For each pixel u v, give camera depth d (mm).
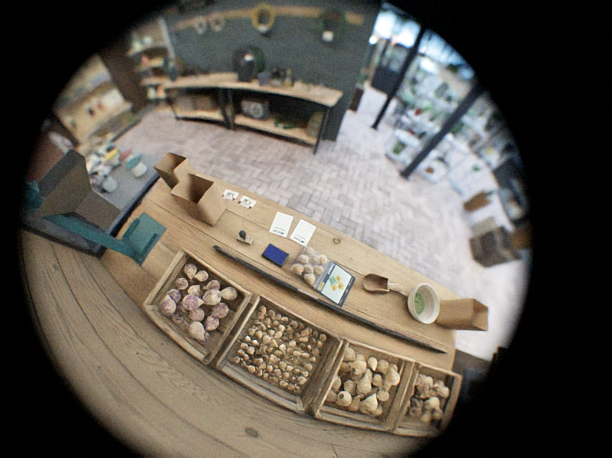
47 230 321
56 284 213
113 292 411
